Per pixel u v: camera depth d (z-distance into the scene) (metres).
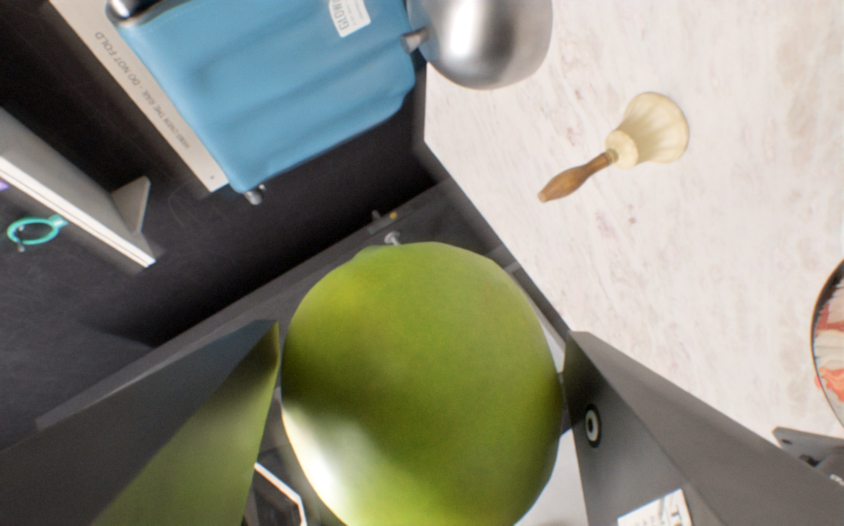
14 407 1.396
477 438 0.082
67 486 0.052
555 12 0.534
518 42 0.545
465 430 0.082
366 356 0.084
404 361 0.083
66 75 0.715
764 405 0.588
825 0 0.317
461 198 1.499
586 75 0.545
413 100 1.292
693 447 0.064
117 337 1.409
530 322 0.097
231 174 0.951
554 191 0.462
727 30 0.382
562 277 0.879
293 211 1.402
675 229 0.556
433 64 0.618
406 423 0.081
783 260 0.453
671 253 0.584
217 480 0.077
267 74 0.787
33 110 0.729
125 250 0.891
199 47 0.674
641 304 0.702
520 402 0.086
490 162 0.879
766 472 0.059
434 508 0.083
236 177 0.963
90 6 0.654
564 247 0.811
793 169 0.397
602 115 0.558
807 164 0.385
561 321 3.252
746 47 0.377
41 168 0.704
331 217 1.569
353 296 0.091
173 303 1.435
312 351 0.091
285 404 0.096
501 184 0.889
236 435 0.084
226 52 0.719
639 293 0.691
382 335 0.085
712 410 0.074
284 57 0.788
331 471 0.088
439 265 0.095
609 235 0.677
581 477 0.093
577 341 0.100
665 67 0.450
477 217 1.735
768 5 0.347
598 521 0.084
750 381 0.586
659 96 0.468
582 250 0.764
